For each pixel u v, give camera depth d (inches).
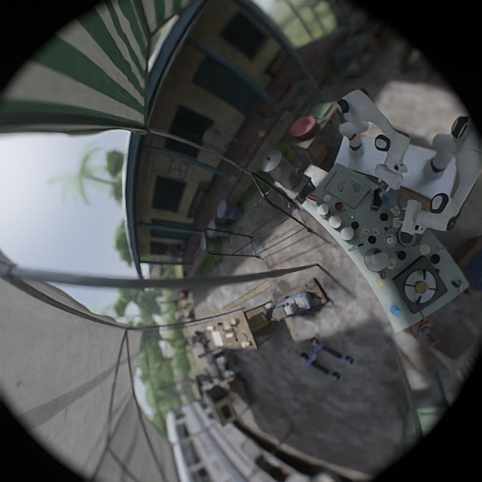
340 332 35.82
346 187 25.01
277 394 48.85
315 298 49.13
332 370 30.10
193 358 240.90
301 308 44.30
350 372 22.03
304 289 55.70
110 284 8.13
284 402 40.95
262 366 70.57
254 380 72.11
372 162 17.43
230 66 25.74
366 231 20.50
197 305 212.10
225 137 103.14
